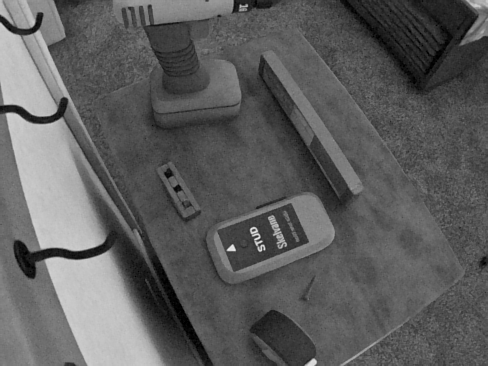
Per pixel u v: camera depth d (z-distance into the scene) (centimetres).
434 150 143.7
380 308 43.5
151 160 48.9
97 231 45.4
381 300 43.9
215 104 47.5
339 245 46.3
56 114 18.2
